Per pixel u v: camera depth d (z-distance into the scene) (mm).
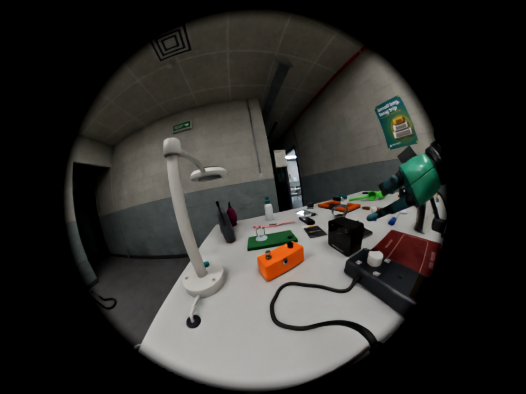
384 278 66
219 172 345
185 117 1382
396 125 450
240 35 353
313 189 2426
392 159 657
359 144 1065
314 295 117
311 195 2549
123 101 499
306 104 1706
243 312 111
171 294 134
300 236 313
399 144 507
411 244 84
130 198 1326
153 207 1433
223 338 69
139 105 769
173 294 135
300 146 2542
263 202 1709
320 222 380
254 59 722
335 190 1755
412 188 54
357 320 51
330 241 225
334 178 1725
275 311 107
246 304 125
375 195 440
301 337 61
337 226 198
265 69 899
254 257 252
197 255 168
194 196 1538
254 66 838
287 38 386
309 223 382
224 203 1618
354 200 556
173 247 1540
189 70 668
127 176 1276
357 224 165
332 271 150
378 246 146
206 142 1492
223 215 336
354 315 59
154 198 1426
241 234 414
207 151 1509
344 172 1474
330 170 1780
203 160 1512
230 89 1208
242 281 177
